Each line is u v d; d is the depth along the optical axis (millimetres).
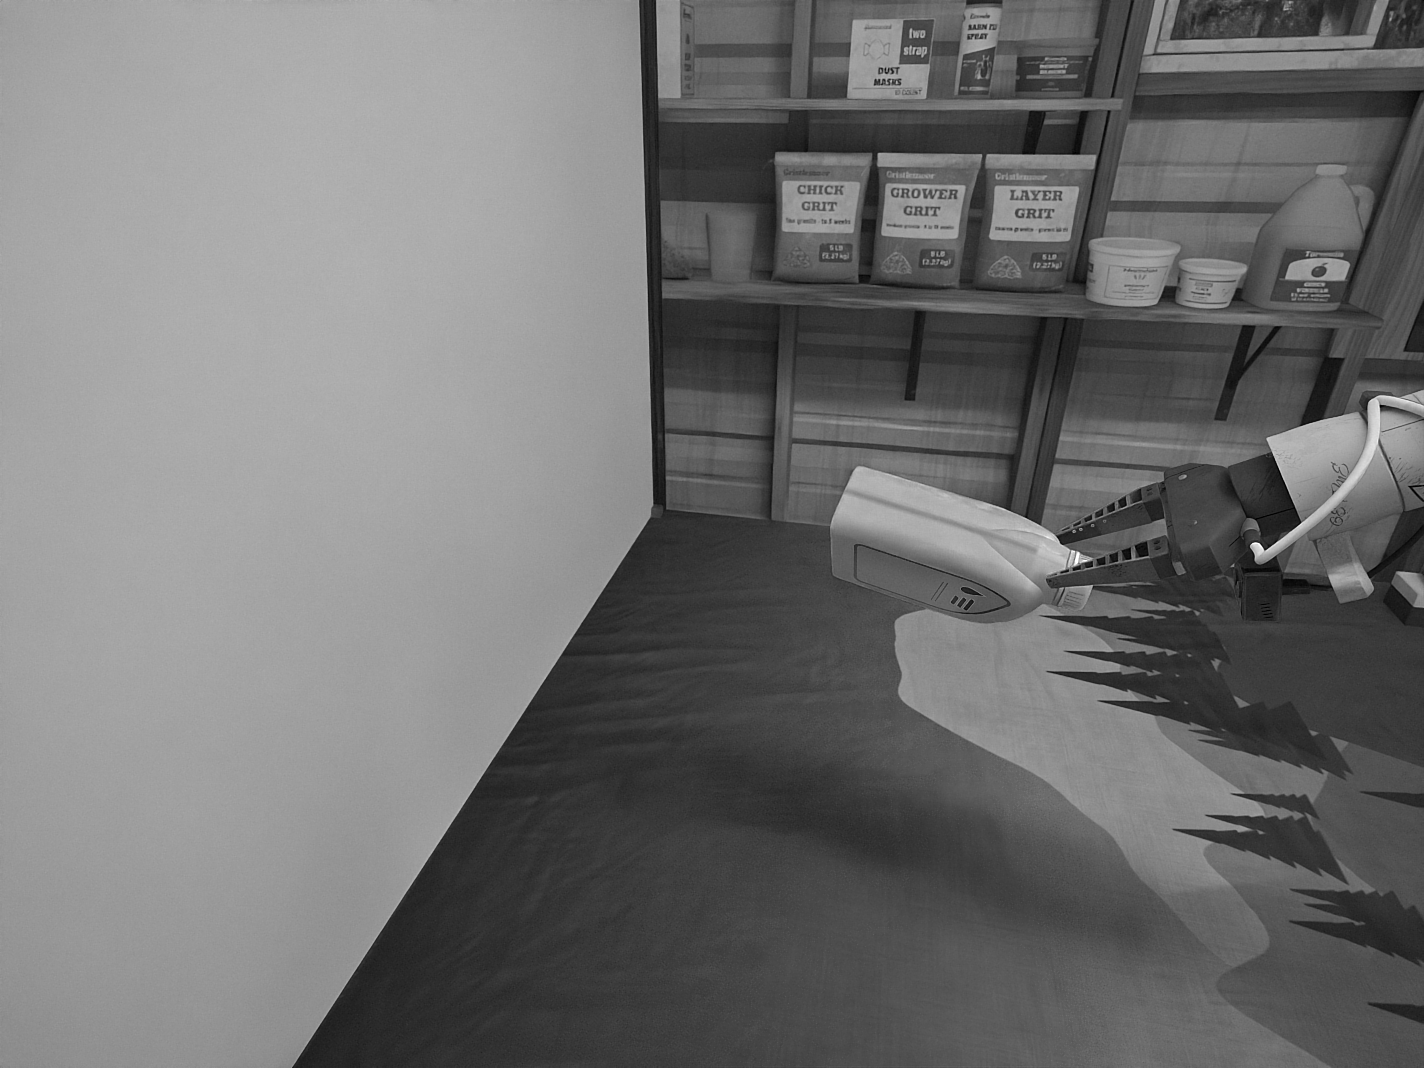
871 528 690
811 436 2309
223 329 536
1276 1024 727
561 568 1150
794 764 994
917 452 2295
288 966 670
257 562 586
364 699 728
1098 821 921
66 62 425
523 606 1038
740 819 919
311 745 665
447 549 840
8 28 398
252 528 578
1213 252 1919
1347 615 1283
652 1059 695
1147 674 1151
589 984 751
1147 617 1275
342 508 670
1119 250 1656
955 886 844
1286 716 1077
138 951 526
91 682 473
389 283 700
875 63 1657
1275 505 576
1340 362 1892
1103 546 2282
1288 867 870
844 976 759
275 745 624
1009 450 2214
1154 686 1128
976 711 1080
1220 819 925
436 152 748
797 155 1833
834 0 1854
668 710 1079
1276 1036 718
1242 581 617
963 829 909
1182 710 1085
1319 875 862
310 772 668
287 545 613
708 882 847
